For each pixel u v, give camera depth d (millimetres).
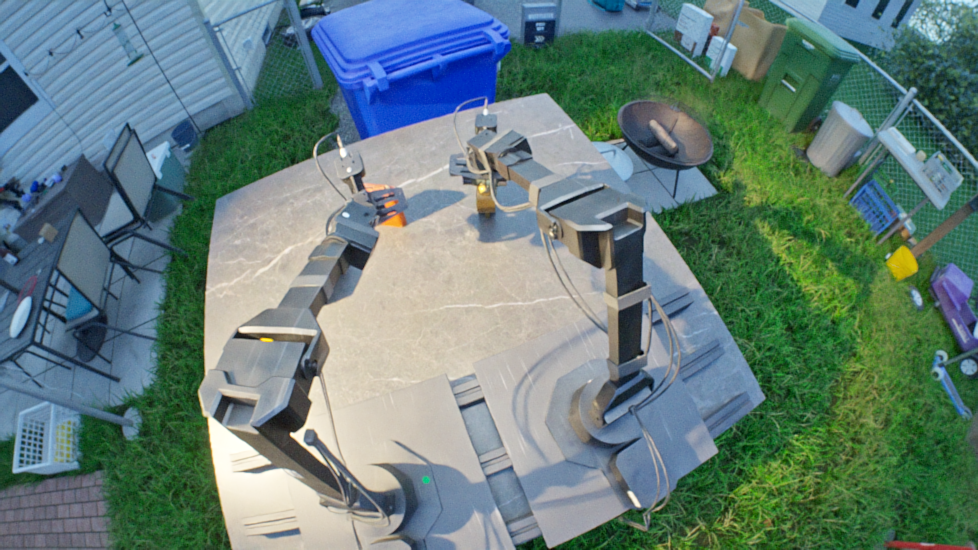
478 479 566
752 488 1141
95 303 1229
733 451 1296
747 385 661
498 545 504
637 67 2849
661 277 808
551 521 522
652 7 2967
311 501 537
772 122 2354
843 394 1317
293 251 876
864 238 1868
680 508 1199
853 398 1283
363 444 597
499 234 881
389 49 1053
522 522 529
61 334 1620
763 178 2092
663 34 3303
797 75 2086
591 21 3525
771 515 1066
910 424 1077
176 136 2369
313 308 339
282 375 251
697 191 2072
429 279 822
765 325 1544
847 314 1509
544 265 833
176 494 1172
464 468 576
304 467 283
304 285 360
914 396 1190
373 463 571
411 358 729
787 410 1328
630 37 3068
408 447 595
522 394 642
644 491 493
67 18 1126
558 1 2743
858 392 1329
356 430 610
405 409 631
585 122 2366
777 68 2260
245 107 2733
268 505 561
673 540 1106
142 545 977
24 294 995
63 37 1202
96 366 1513
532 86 2653
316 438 264
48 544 818
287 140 2469
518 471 571
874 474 1004
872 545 811
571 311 773
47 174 1873
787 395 1397
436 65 1090
